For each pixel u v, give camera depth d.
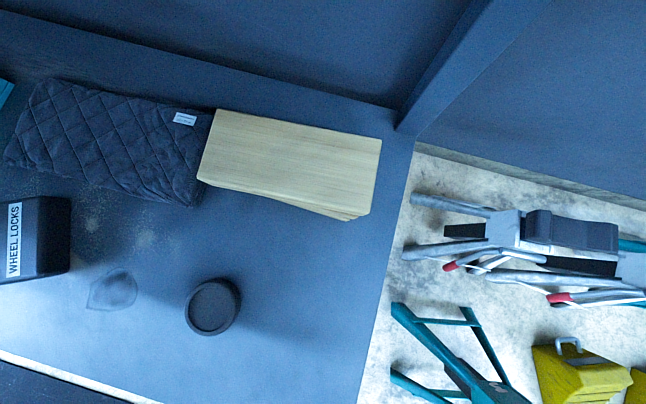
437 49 0.293
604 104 0.304
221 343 0.325
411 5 0.251
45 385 0.493
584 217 0.554
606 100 0.298
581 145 0.393
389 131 0.377
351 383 0.318
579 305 0.458
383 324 0.516
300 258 0.345
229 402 0.314
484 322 0.517
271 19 0.318
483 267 0.472
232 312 0.309
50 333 0.328
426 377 0.499
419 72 0.337
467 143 0.483
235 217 0.354
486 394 0.309
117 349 0.325
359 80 0.388
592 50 0.245
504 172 0.558
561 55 0.259
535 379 0.498
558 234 0.274
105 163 0.346
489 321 0.517
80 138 0.352
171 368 0.321
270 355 0.324
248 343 0.326
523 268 0.535
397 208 0.356
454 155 0.545
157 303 0.334
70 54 0.399
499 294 0.526
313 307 0.334
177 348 0.324
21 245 0.308
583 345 0.509
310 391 0.316
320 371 0.320
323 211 0.310
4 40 0.404
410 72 0.342
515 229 0.318
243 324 0.330
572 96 0.306
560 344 0.504
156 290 0.337
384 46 0.311
